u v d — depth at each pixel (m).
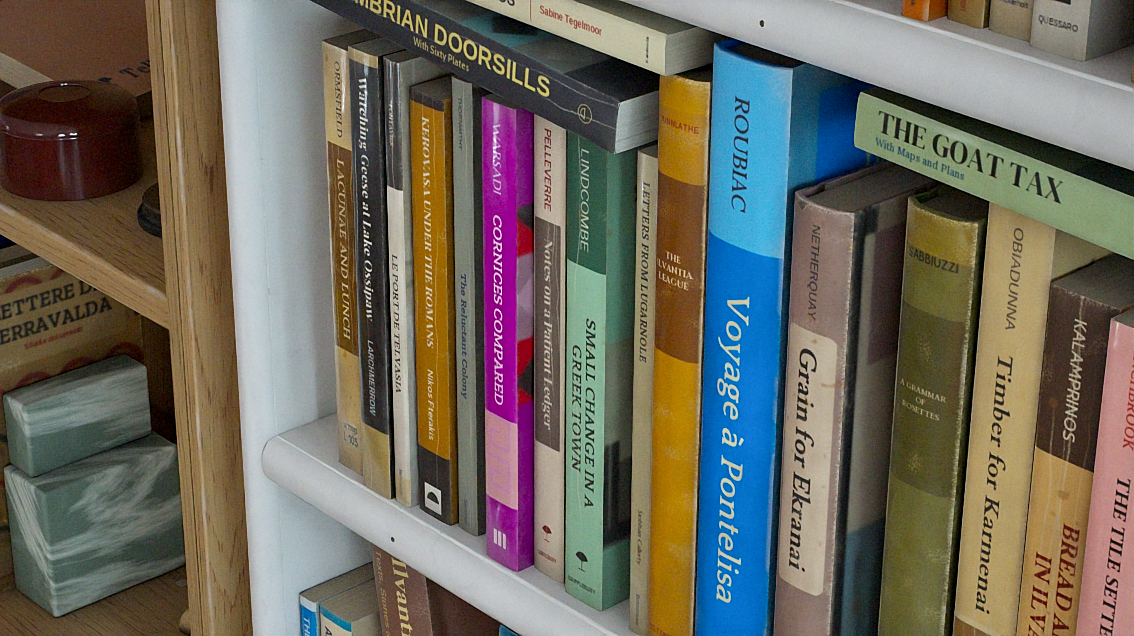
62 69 1.418
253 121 1.076
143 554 1.549
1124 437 0.755
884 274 0.847
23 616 1.520
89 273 1.245
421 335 1.040
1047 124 0.732
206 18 1.115
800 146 0.844
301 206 1.110
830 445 0.863
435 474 1.062
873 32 0.777
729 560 0.920
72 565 1.512
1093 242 0.747
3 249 1.531
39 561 1.510
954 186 0.782
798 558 0.890
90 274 1.244
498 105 0.947
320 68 1.092
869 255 0.838
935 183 0.850
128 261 1.232
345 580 1.199
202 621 1.247
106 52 1.446
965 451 0.827
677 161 0.877
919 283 0.810
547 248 0.964
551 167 0.947
